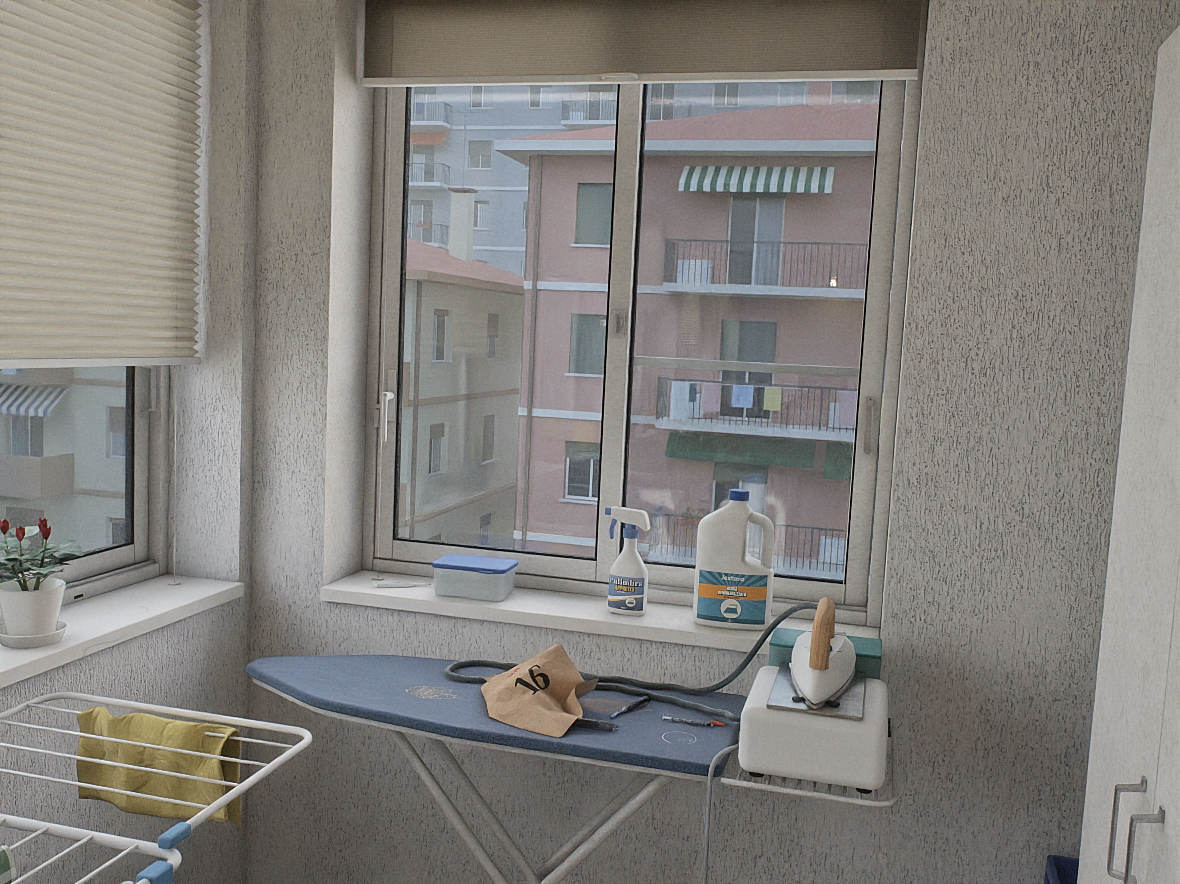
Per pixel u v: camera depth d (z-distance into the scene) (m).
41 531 1.941
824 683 1.745
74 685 1.933
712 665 2.191
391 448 2.538
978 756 2.069
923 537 2.061
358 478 2.537
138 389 2.354
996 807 2.069
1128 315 1.935
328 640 2.417
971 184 1.985
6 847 1.320
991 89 1.963
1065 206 1.947
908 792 2.110
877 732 1.683
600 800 2.280
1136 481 1.379
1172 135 1.329
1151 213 1.409
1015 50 1.947
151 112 2.169
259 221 2.373
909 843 2.118
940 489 2.045
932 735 2.088
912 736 2.099
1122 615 1.400
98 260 2.069
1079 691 2.011
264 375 2.402
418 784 2.389
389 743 2.399
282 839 2.493
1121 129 1.913
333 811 2.452
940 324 2.020
